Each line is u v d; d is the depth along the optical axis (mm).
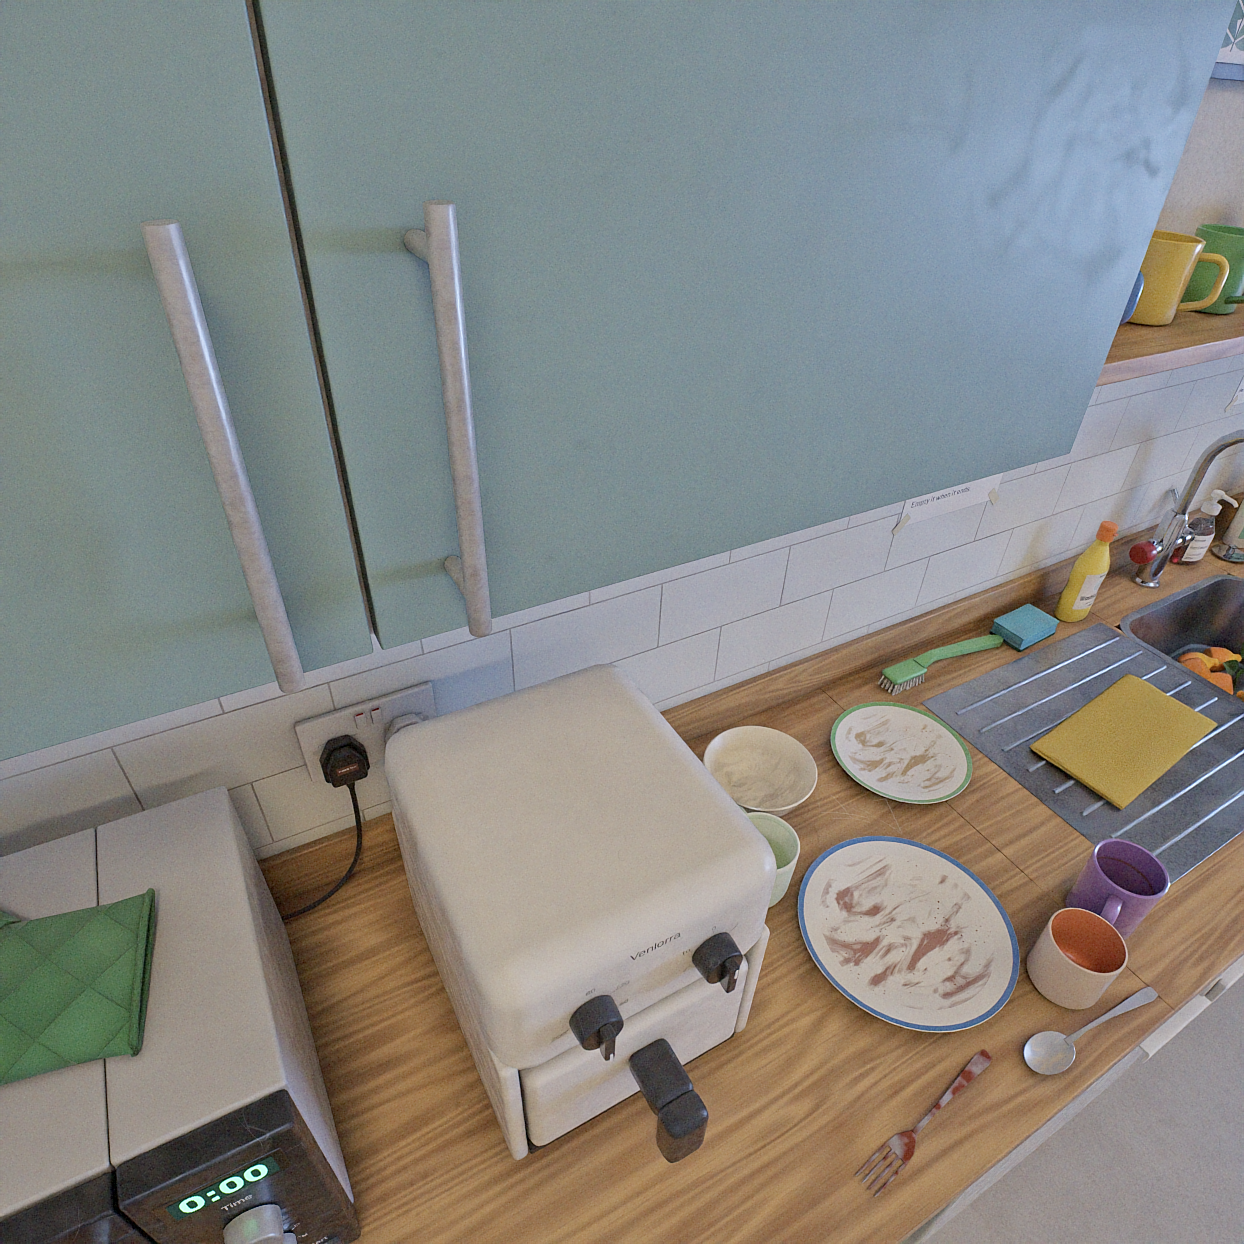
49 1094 503
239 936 601
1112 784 1083
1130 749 1141
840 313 458
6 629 325
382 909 912
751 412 466
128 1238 477
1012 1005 838
